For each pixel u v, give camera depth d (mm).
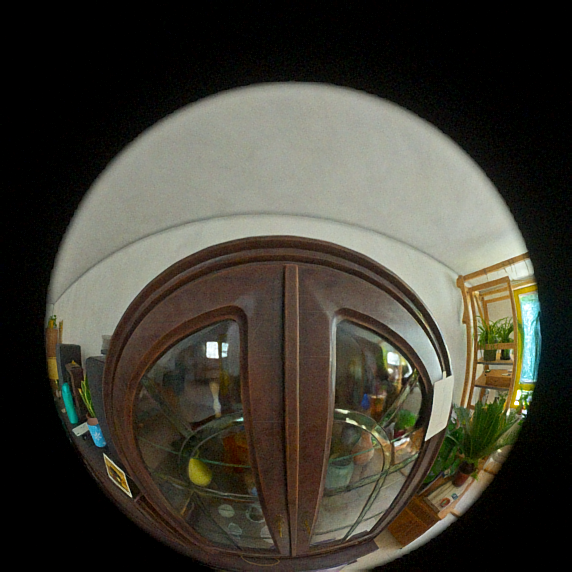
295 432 177
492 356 465
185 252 581
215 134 144
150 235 547
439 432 227
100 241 290
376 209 537
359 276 229
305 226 665
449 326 778
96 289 447
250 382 183
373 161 266
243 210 594
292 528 153
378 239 723
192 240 588
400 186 341
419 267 761
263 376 185
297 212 638
